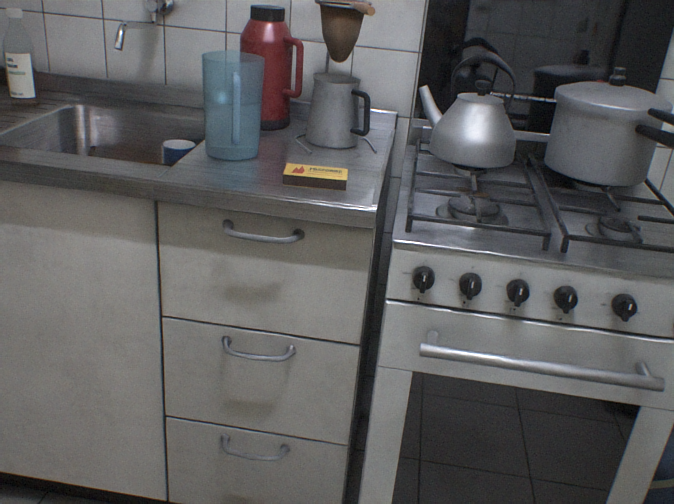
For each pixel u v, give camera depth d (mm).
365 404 1921
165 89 1578
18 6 1570
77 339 1319
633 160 1230
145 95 1591
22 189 1192
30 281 1276
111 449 1435
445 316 1087
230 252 1185
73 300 1280
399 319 1102
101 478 1477
